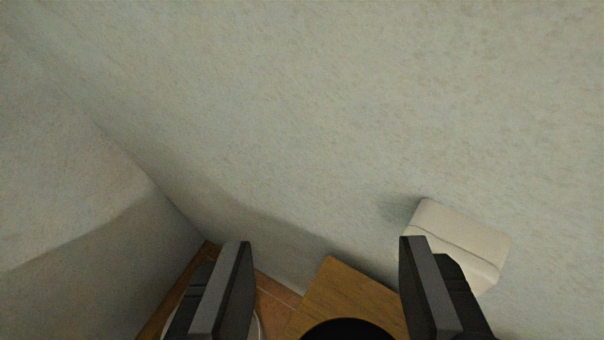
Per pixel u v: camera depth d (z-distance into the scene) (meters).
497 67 0.196
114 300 1.053
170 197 1.021
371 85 0.253
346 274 0.584
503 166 0.252
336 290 0.576
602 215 0.246
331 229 0.540
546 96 0.197
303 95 0.304
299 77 0.287
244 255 0.119
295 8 0.234
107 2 0.351
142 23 0.348
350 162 0.352
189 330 0.094
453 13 0.185
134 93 0.506
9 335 0.820
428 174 0.303
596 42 0.167
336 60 0.251
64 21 0.435
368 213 0.426
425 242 0.116
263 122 0.379
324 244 0.621
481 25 0.183
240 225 0.851
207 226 1.102
